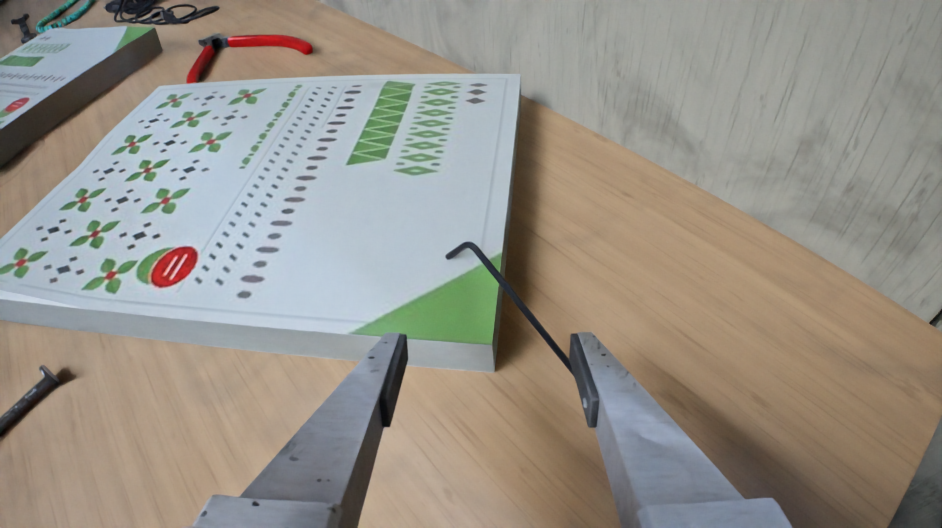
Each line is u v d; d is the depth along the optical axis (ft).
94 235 0.810
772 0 0.646
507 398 0.658
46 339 0.775
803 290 0.737
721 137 0.836
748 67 0.731
